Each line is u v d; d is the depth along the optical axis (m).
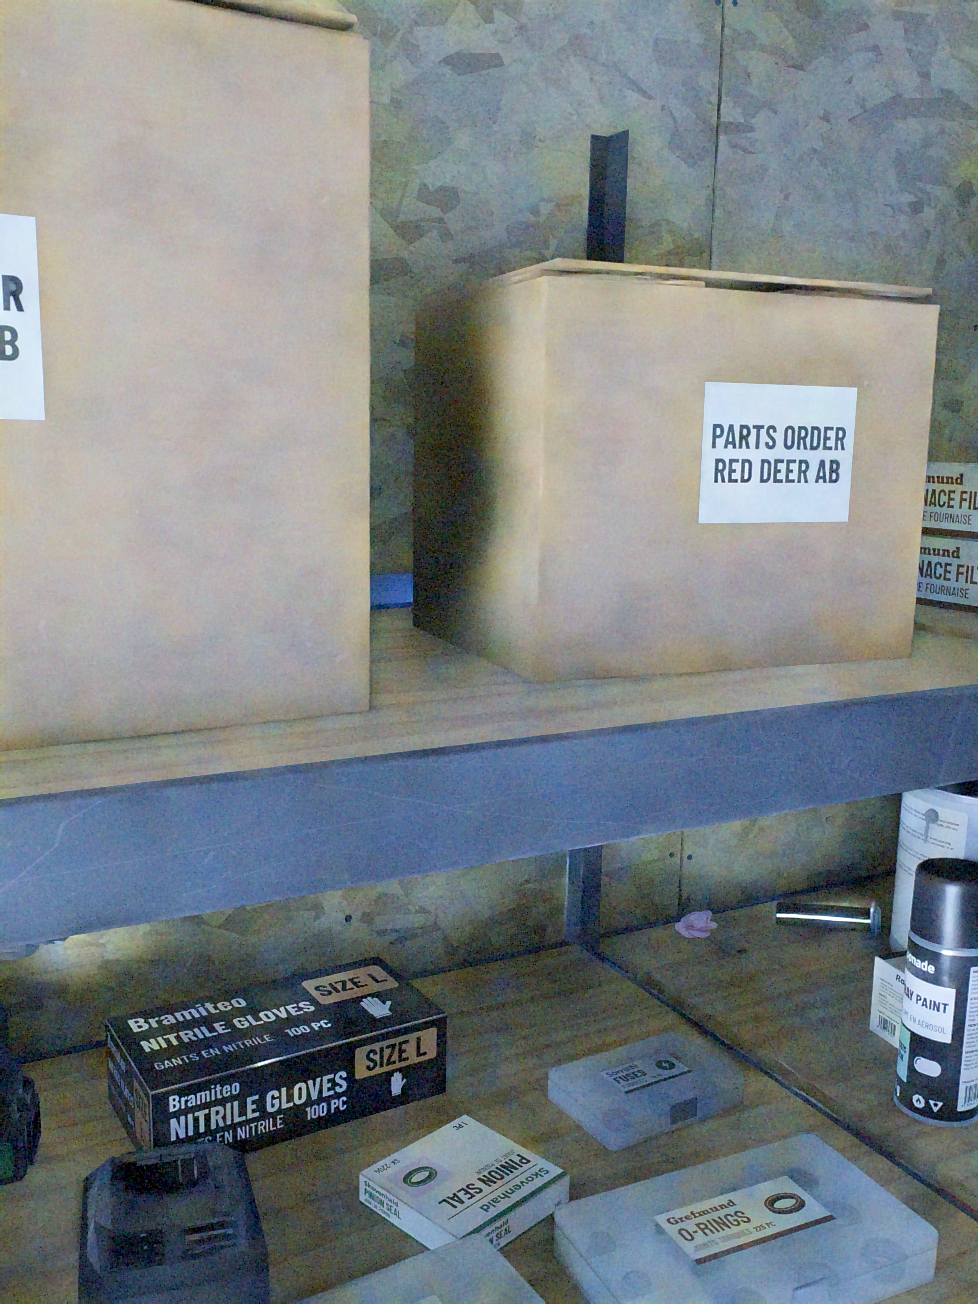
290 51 0.491
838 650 0.704
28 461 0.466
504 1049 1.049
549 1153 0.898
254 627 0.524
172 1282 0.675
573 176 1.159
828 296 0.668
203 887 0.445
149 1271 0.674
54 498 0.473
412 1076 0.957
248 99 0.486
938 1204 0.846
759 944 1.277
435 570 0.764
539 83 1.126
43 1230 0.801
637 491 0.635
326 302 0.516
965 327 1.444
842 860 1.496
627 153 1.117
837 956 1.251
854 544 0.695
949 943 0.918
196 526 0.504
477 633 0.703
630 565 0.641
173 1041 0.912
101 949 1.064
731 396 0.646
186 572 0.505
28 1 0.440
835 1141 0.920
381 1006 0.974
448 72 1.082
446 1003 1.132
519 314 0.625
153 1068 0.873
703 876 1.390
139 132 0.467
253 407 0.508
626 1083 0.948
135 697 0.502
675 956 1.244
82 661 0.489
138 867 0.432
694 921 1.296
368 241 0.521
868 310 0.670
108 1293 0.665
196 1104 0.861
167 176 0.475
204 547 0.507
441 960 1.237
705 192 1.235
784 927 1.323
